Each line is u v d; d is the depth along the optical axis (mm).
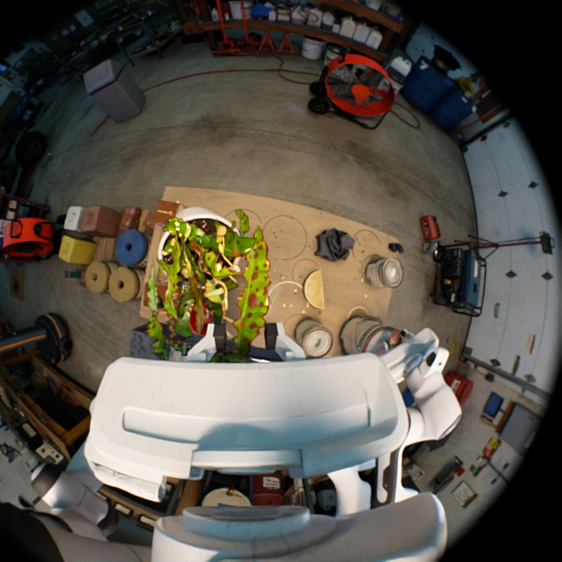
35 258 1576
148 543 519
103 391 97
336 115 1187
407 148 1107
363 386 92
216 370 113
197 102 1321
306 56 1044
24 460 575
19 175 1716
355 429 74
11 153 1001
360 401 85
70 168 1537
